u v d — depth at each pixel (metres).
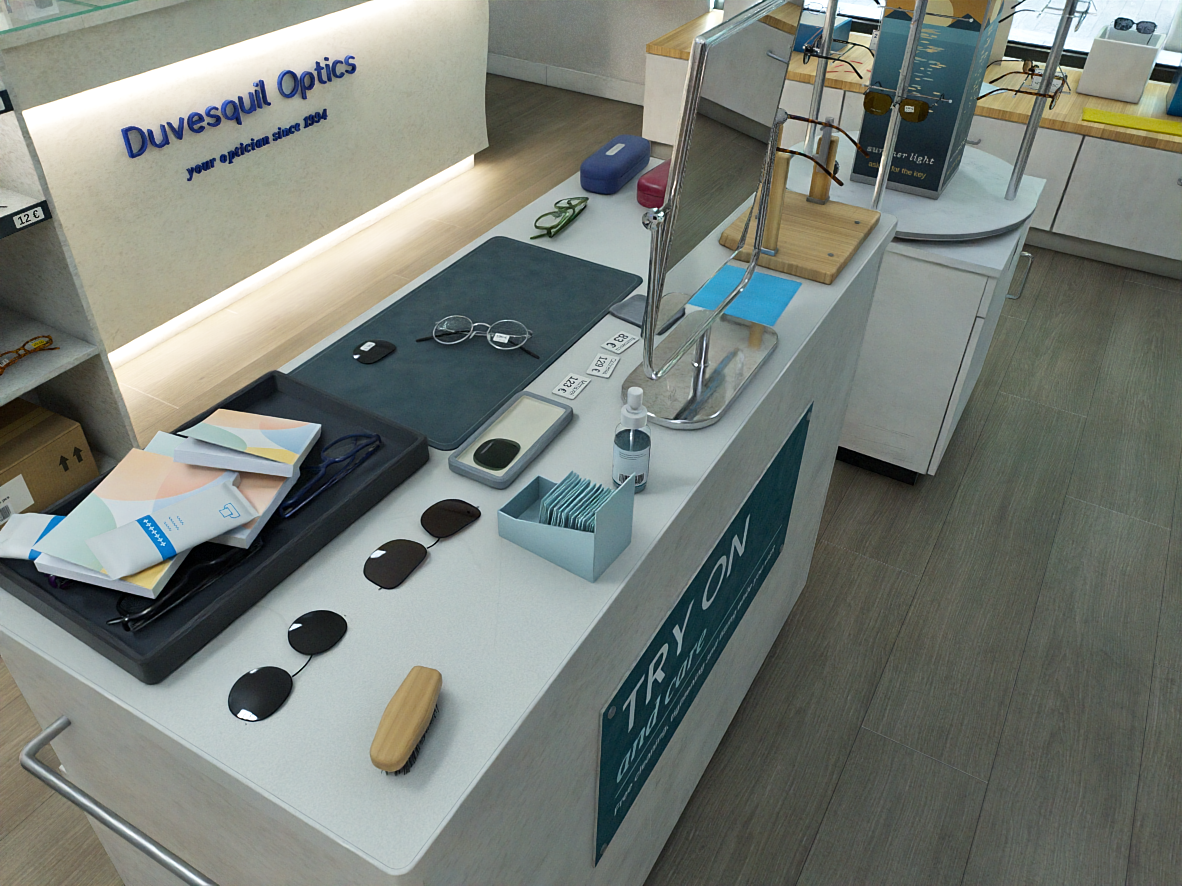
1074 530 2.224
